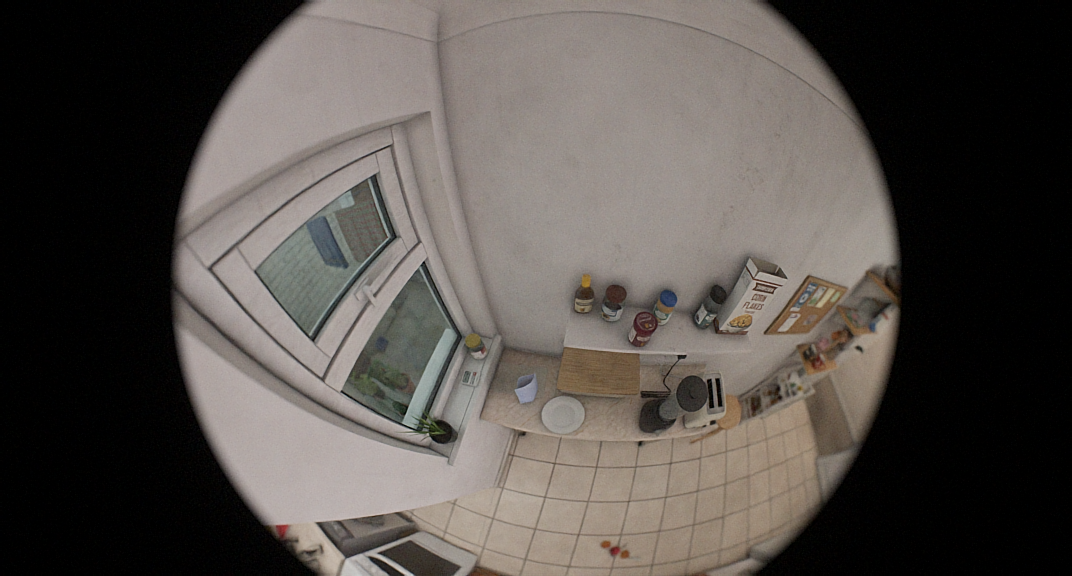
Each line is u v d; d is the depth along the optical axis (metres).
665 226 0.506
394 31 0.125
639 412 0.804
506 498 1.031
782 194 0.269
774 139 0.192
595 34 0.203
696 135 0.308
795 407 0.803
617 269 0.646
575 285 0.731
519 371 1.036
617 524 0.745
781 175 0.239
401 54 0.181
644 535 0.597
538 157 0.470
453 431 0.598
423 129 0.391
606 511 0.865
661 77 0.240
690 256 0.539
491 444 1.022
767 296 0.410
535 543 0.687
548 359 1.078
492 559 0.545
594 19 0.172
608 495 0.981
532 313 0.886
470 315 0.896
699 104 0.248
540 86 0.334
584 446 1.367
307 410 0.149
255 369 0.088
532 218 0.596
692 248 0.520
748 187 0.324
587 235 0.594
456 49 0.259
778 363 0.773
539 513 0.918
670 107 0.287
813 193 0.193
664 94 0.269
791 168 0.206
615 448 1.307
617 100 0.320
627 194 0.481
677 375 0.901
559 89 0.332
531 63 0.289
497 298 0.871
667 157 0.379
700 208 0.433
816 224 0.234
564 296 0.779
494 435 1.071
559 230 0.604
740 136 0.248
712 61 0.151
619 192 0.484
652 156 0.392
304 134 0.108
